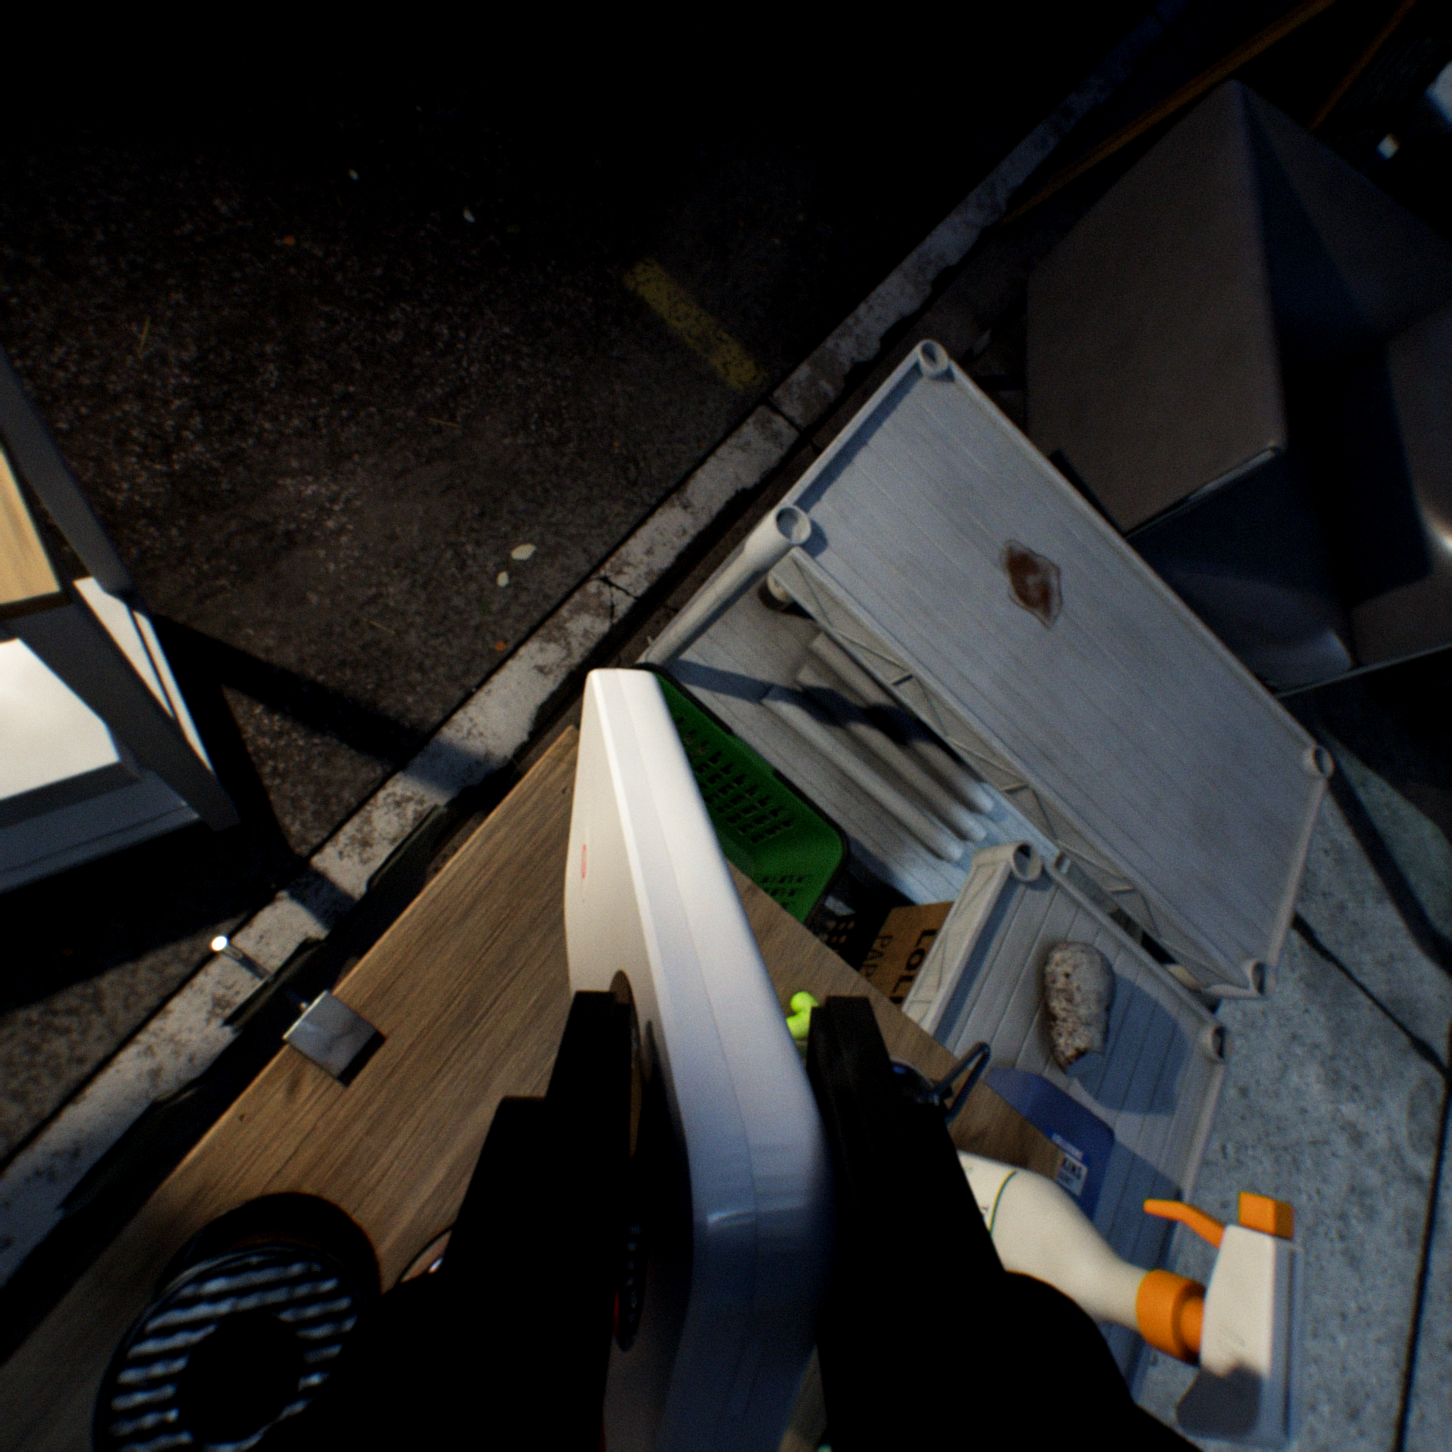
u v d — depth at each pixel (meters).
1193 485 1.096
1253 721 1.141
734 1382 0.083
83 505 0.785
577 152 1.599
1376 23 1.763
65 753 0.801
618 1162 0.090
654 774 0.147
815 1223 0.080
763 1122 0.084
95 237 1.184
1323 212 1.308
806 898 1.130
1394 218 1.351
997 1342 0.062
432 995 0.439
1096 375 1.320
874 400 0.981
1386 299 1.398
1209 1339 0.351
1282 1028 1.763
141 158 1.242
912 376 1.039
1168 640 1.110
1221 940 0.999
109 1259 0.360
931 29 2.233
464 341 1.386
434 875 1.143
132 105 1.258
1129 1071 0.969
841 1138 0.081
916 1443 0.062
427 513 1.278
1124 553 1.111
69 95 1.222
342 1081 0.412
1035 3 2.512
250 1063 0.748
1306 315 1.394
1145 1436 0.055
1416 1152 1.836
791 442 1.628
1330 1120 1.750
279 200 1.316
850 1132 0.081
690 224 1.671
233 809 0.982
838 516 0.925
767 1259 0.078
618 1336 0.111
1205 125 1.241
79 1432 0.342
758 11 1.945
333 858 1.098
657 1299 0.090
